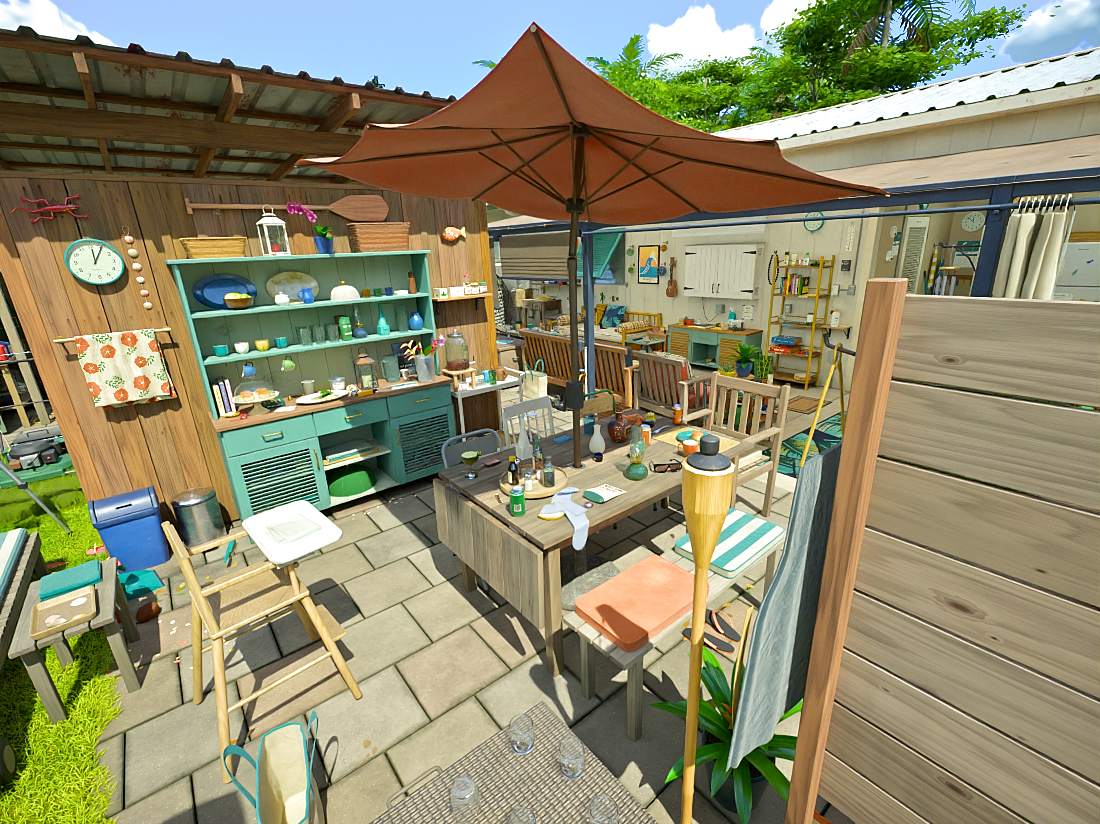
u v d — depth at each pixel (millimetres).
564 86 1360
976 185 2698
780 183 2255
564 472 2502
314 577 3041
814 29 27503
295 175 5311
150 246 3071
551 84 1353
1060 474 701
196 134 3092
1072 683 743
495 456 2820
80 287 2919
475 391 4198
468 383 4276
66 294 2888
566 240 5315
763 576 2904
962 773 892
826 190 2233
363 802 1784
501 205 3007
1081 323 652
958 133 4920
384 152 1953
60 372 2948
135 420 3213
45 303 2843
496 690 2215
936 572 851
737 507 3645
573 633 2523
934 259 6933
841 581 939
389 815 1235
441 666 2354
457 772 1331
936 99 5482
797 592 1005
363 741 2007
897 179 3652
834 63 30641
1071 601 725
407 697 2197
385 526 3576
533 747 1389
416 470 4062
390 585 2941
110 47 2399
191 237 3184
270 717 2127
